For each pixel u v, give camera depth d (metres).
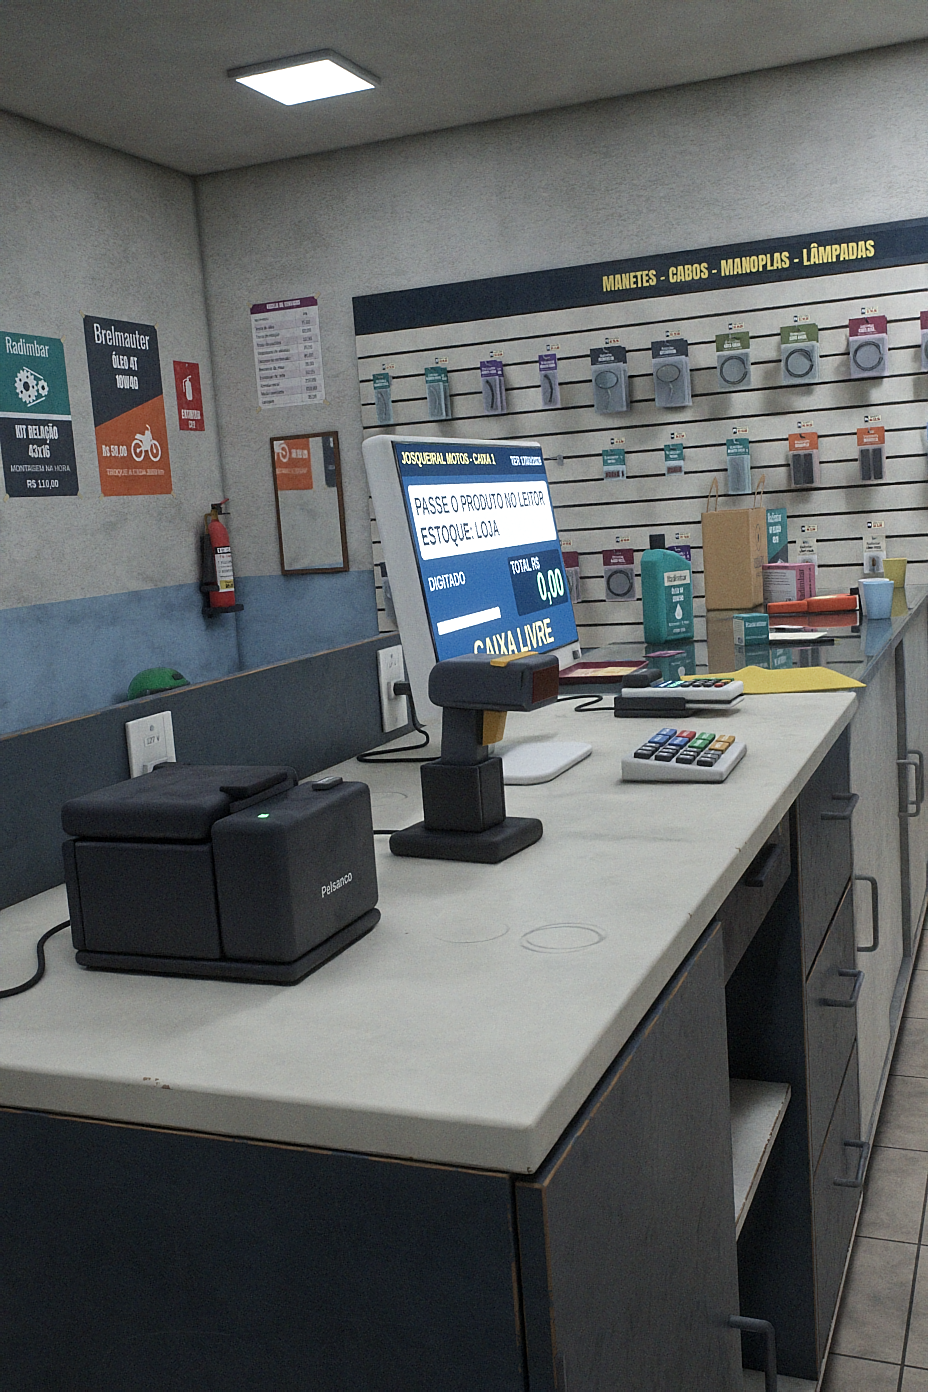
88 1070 0.833
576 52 4.796
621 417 5.538
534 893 1.140
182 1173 0.812
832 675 2.259
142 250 5.763
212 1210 0.808
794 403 5.273
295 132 5.542
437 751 1.835
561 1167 0.750
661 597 2.889
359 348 5.928
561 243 5.540
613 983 0.917
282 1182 0.785
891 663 2.963
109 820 0.989
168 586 5.907
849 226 5.117
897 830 3.047
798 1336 1.740
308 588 6.228
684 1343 1.006
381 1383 0.780
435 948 1.016
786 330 5.141
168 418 5.922
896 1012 2.818
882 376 5.147
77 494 5.347
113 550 5.555
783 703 2.028
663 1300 0.951
